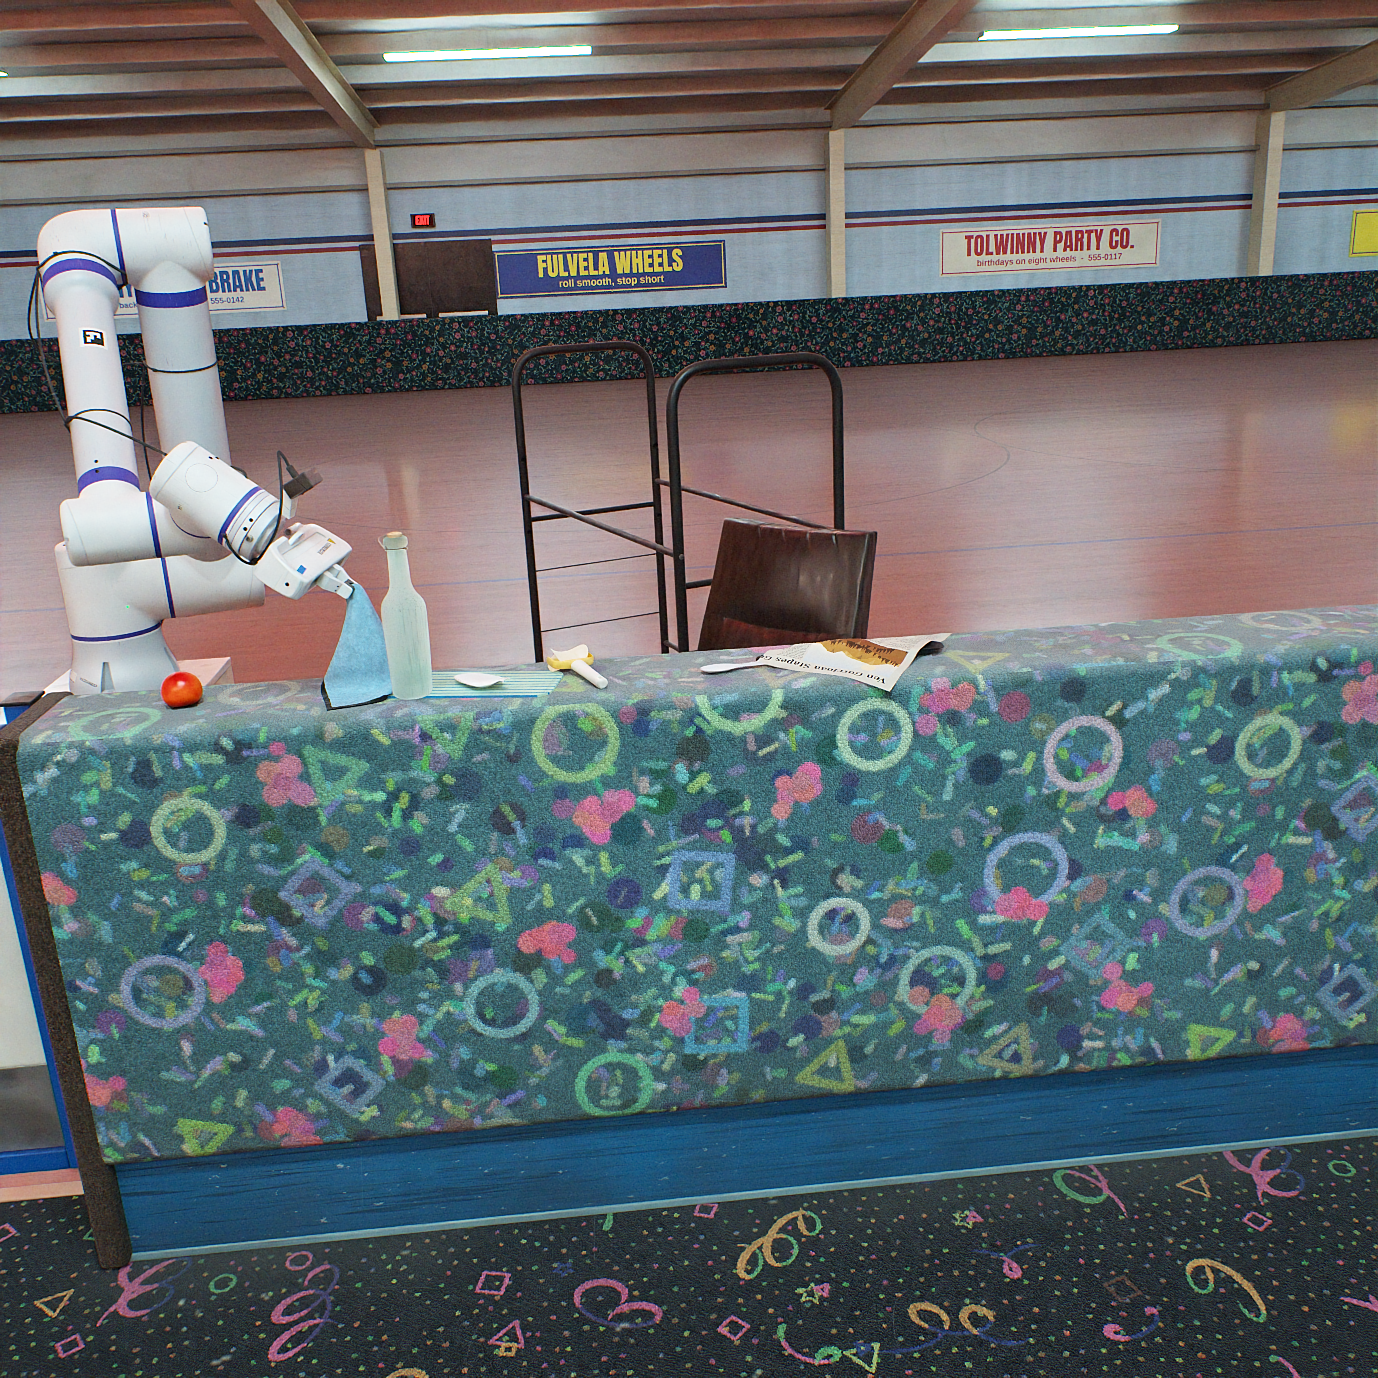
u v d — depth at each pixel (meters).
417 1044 2.000
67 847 1.857
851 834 1.962
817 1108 2.128
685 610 3.334
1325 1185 2.131
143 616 2.436
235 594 2.478
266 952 1.932
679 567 3.296
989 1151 2.184
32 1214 2.212
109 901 1.886
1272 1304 1.897
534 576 4.401
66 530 1.870
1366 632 1.998
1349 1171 2.160
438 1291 1.999
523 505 4.327
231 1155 2.056
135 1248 2.090
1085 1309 1.904
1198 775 1.985
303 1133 2.028
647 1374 1.829
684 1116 2.110
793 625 2.792
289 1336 1.926
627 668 2.000
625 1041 2.032
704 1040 2.044
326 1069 1.999
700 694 1.884
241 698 1.945
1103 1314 1.894
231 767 1.844
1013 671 1.918
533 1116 2.057
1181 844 2.018
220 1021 1.959
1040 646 2.008
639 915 1.970
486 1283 2.010
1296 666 1.946
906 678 1.907
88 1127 1.989
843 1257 2.027
